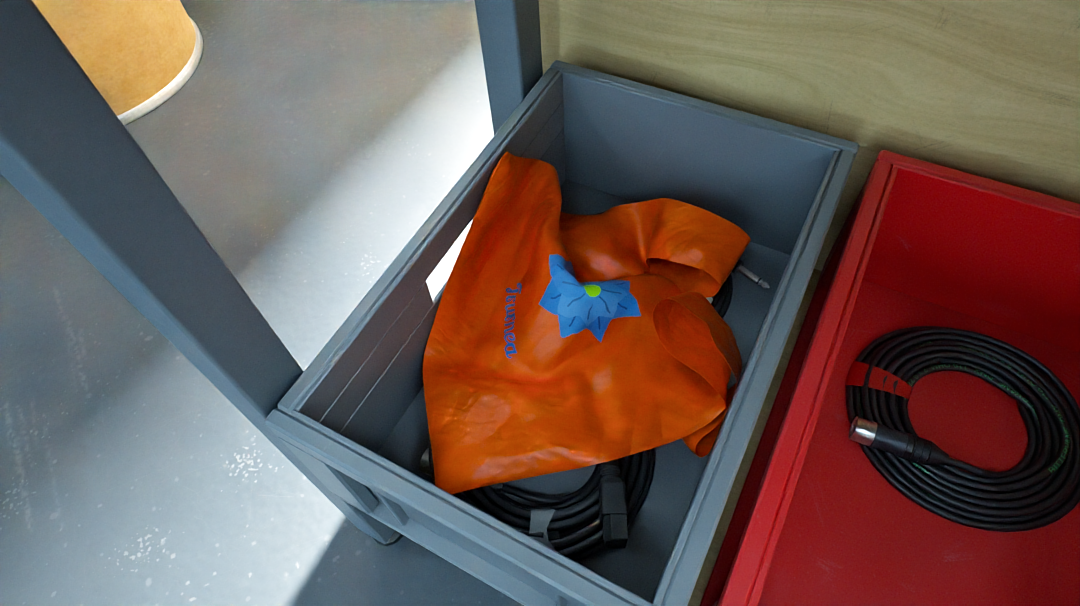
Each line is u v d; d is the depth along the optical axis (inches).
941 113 19.86
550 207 22.92
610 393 19.98
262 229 39.51
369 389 19.04
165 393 33.46
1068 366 21.24
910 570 18.10
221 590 27.82
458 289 21.32
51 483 31.06
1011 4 16.88
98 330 35.99
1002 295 21.22
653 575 18.44
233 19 52.76
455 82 46.39
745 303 23.39
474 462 18.47
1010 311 21.54
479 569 18.82
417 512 15.01
